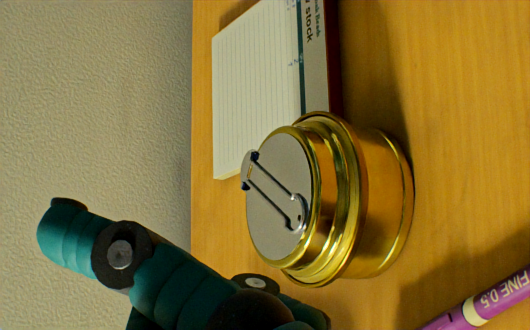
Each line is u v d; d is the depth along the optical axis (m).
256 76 0.439
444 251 0.306
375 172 0.316
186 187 0.554
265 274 0.426
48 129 0.512
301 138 0.318
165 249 0.152
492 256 0.283
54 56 0.522
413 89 0.331
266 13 0.435
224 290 0.146
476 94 0.297
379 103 0.351
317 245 0.311
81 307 0.503
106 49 0.542
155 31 0.563
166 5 0.571
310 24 0.394
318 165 0.308
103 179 0.525
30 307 0.487
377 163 0.318
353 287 0.356
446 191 0.308
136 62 0.551
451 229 0.303
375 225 0.314
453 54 0.310
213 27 0.512
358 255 0.318
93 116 0.529
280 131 0.333
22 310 0.484
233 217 0.465
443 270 0.305
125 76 0.546
